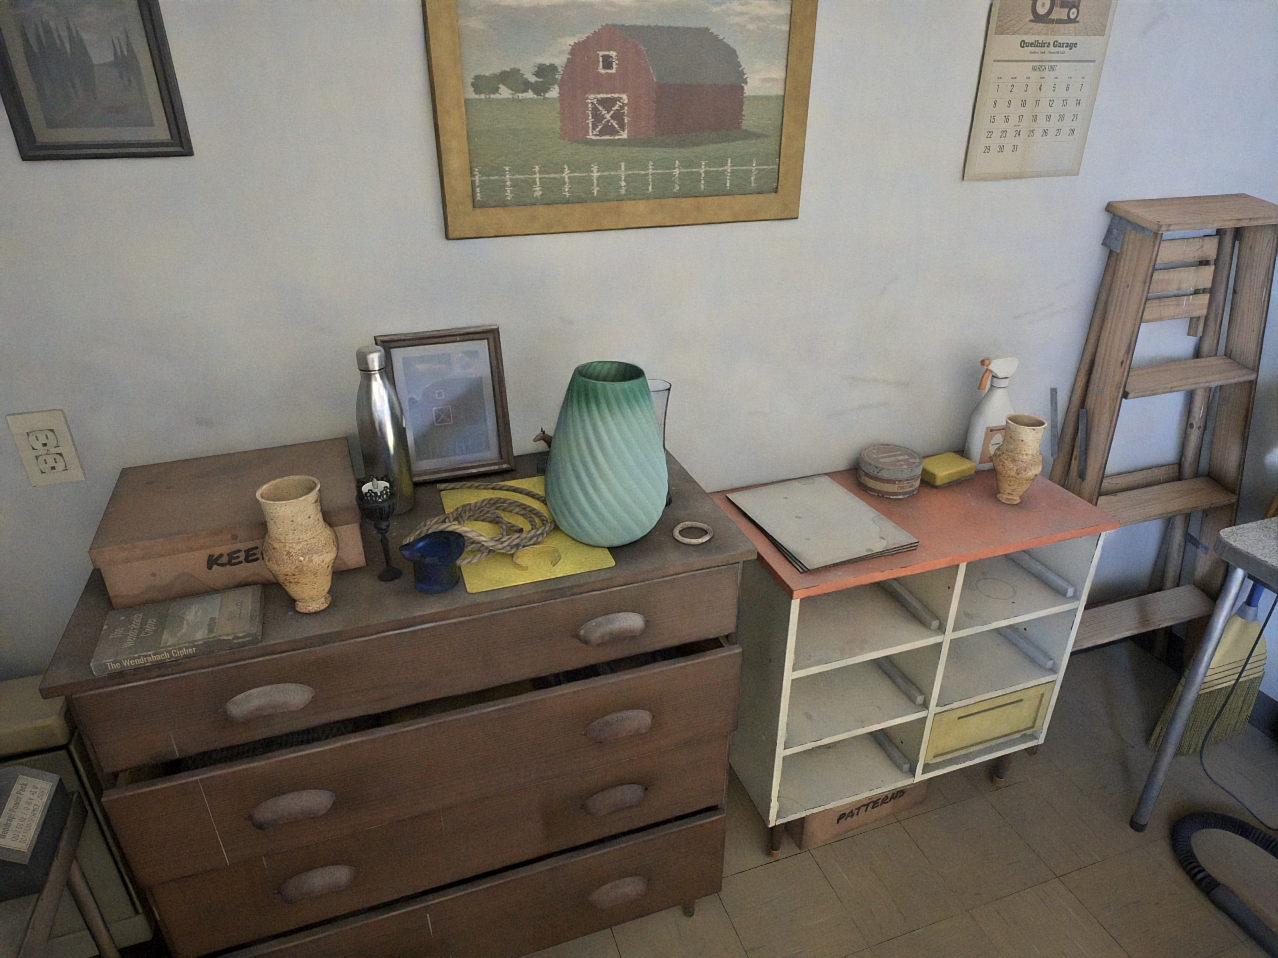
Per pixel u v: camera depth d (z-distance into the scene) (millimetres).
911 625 1570
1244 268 1782
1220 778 1921
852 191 1477
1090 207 1672
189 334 1215
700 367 1528
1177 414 2038
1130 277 1659
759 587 1486
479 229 1267
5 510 1234
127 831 999
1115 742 2024
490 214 1267
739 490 1660
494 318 1358
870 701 1650
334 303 1264
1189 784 1905
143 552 1017
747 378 1573
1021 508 1591
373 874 1205
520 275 1342
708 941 1563
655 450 1138
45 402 1190
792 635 1407
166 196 1131
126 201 1118
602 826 1327
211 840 1046
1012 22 1433
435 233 1269
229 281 1202
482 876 1441
